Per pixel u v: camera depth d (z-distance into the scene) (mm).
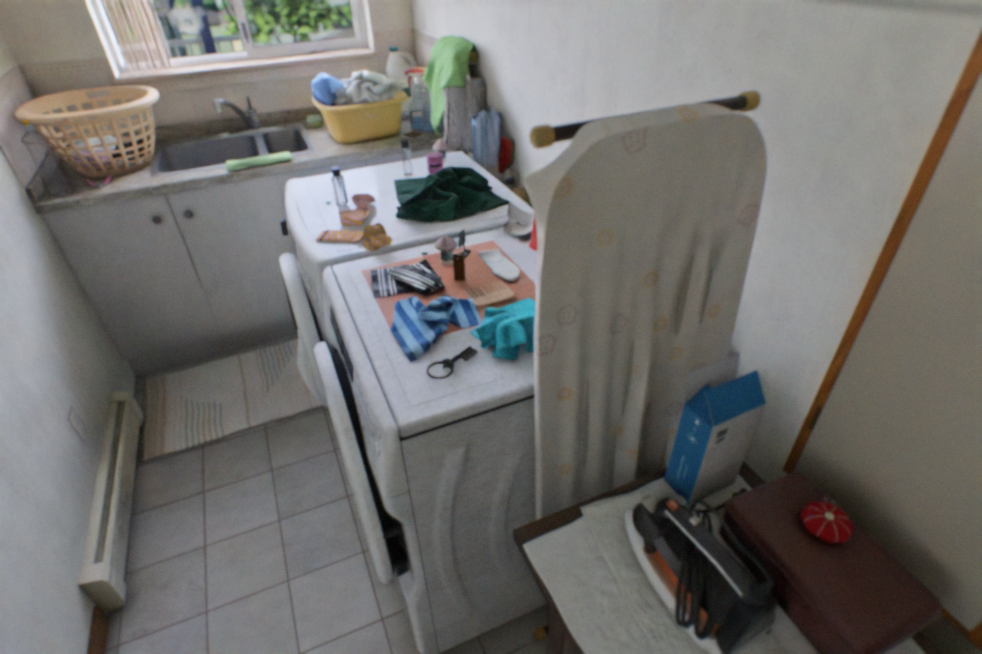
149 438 2336
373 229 1606
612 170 858
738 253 1068
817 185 994
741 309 1244
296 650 1646
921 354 869
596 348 1047
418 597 1392
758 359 1237
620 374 1113
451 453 1136
